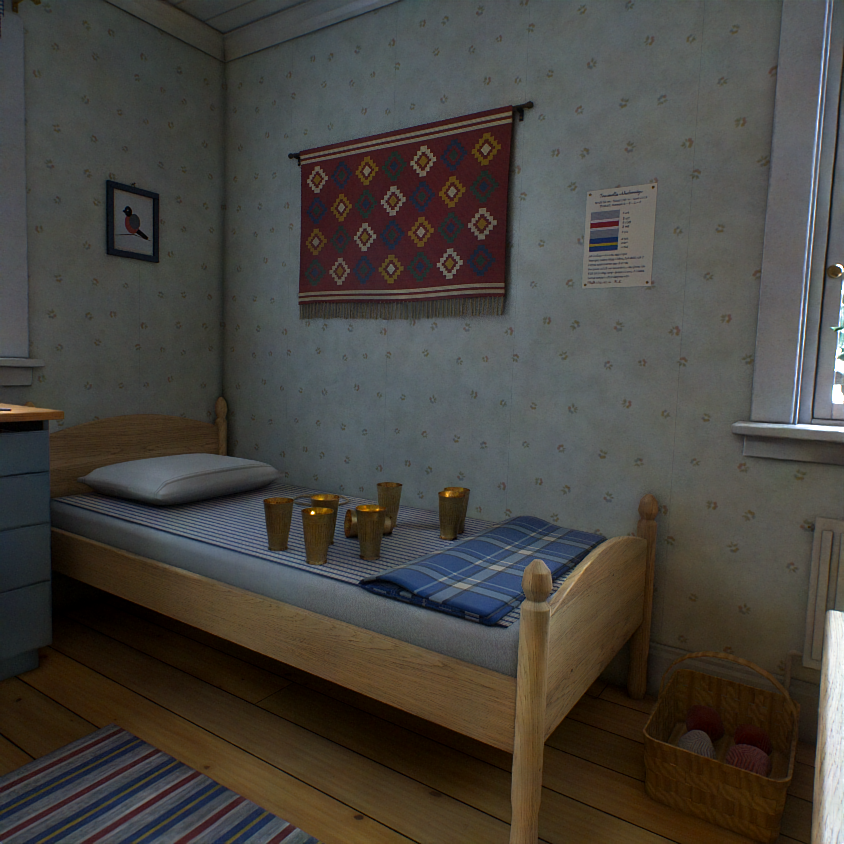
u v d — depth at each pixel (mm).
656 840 1321
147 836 1275
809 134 1619
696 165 1788
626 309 1915
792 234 1650
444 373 2283
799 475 1687
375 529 1639
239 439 2911
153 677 1922
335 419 2582
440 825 1342
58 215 2292
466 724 1256
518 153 2083
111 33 2402
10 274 2156
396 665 1345
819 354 1701
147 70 2534
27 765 1482
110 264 2467
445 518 1855
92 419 2454
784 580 1719
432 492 2338
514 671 1227
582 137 1963
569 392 2028
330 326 2572
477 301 2194
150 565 1823
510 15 2074
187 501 2169
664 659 1888
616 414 1948
